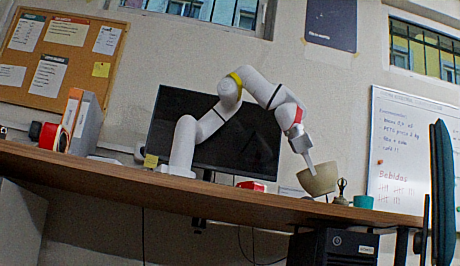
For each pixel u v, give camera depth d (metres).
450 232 0.755
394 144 2.001
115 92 1.896
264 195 1.142
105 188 1.372
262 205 1.152
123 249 1.703
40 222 1.519
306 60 2.083
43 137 1.123
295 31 2.124
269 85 1.503
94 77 1.889
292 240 1.503
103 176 1.133
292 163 1.917
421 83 2.154
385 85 2.112
